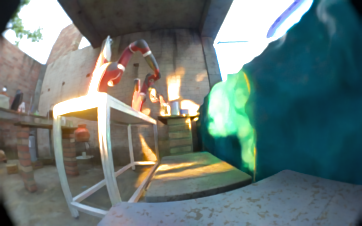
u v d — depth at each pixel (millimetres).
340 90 101
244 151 638
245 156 620
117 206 153
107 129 461
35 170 701
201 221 124
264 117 405
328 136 141
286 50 284
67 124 1079
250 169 554
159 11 1728
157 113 2028
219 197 183
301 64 222
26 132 397
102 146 429
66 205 430
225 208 146
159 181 411
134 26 1997
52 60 1824
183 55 2224
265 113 402
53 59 1828
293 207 89
